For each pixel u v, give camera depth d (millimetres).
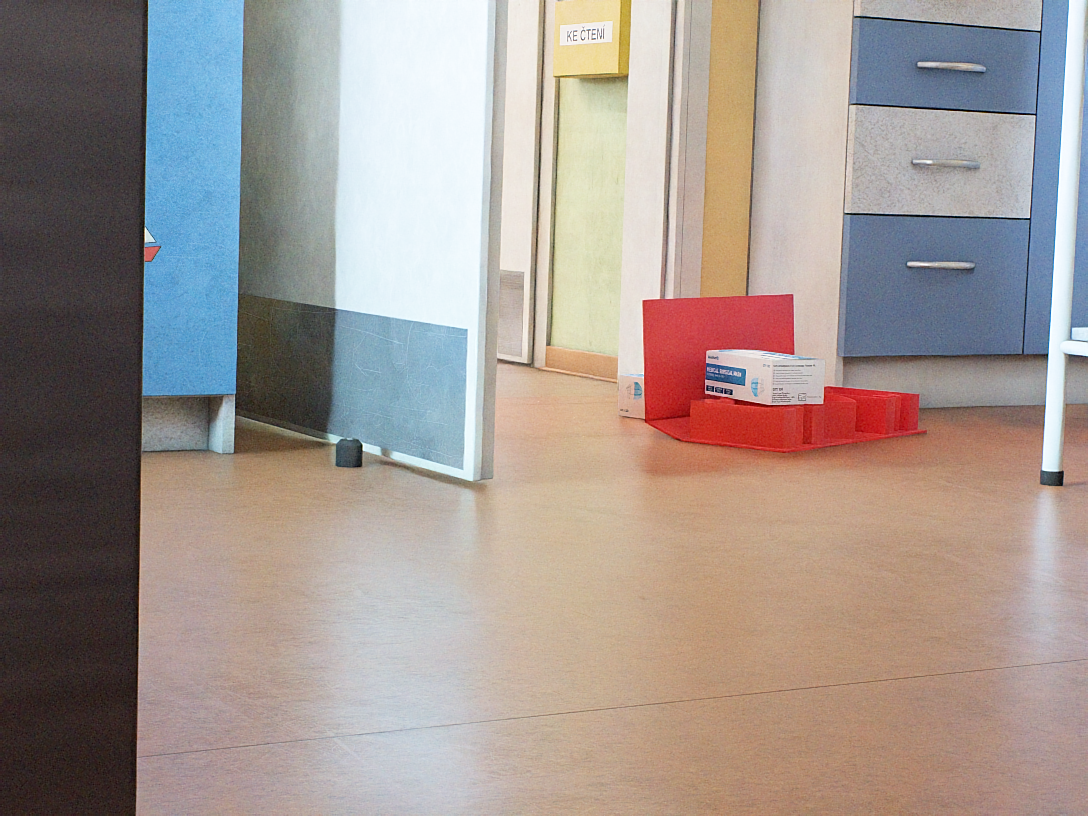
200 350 3028
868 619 2041
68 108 639
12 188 632
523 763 1494
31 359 640
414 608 2020
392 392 3011
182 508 2571
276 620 1944
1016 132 4062
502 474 2965
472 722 1602
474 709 1642
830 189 3939
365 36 3061
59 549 651
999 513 2757
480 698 1677
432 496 2737
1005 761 1542
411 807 1380
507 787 1433
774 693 1727
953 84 3978
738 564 2316
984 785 1477
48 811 658
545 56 4631
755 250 4140
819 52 3957
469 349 2820
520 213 4705
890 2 3888
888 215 4302
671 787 1446
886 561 2367
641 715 1641
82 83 640
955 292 4031
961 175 4009
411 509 2624
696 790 1441
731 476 3025
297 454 3104
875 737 1598
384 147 3018
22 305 637
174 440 3096
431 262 2905
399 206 2983
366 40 3059
